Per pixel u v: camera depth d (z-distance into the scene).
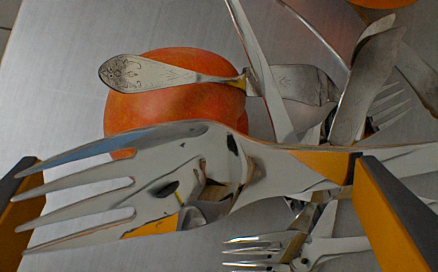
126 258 0.363
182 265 0.362
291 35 0.398
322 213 0.360
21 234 0.128
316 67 0.366
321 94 0.367
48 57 0.391
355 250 0.361
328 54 0.396
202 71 0.309
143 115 0.303
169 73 0.284
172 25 0.398
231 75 0.322
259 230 0.368
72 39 0.394
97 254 0.363
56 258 0.362
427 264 0.101
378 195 0.128
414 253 0.105
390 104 0.389
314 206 0.359
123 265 0.362
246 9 0.402
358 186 0.145
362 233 0.369
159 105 0.301
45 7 0.399
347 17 0.402
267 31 0.398
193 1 0.402
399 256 0.113
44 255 0.362
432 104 0.388
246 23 0.313
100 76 0.263
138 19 0.398
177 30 0.397
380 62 0.370
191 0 0.402
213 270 0.362
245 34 0.314
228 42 0.396
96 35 0.395
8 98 0.384
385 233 0.122
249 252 0.355
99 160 0.376
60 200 0.370
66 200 0.370
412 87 0.391
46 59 0.391
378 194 0.129
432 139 0.384
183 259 0.363
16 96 0.385
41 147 0.377
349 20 0.402
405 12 0.404
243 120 0.339
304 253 0.353
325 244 0.356
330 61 0.394
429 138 0.384
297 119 0.385
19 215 0.127
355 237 0.361
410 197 0.125
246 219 0.370
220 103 0.307
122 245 0.364
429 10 0.405
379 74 0.370
